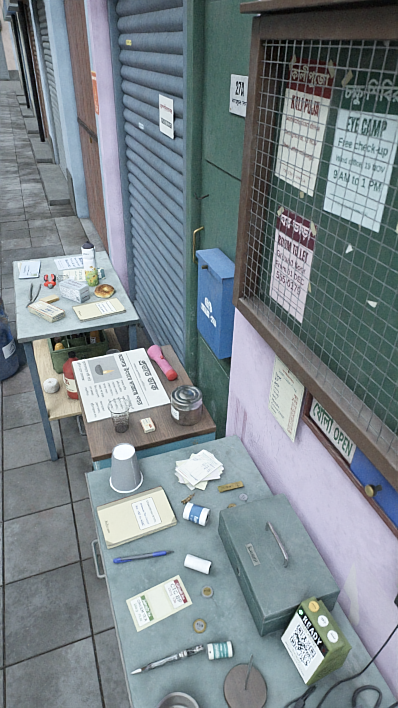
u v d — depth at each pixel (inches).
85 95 158.78
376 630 36.17
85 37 138.40
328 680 33.40
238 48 49.98
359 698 32.52
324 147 30.50
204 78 60.60
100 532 43.03
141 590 38.57
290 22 27.86
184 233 76.52
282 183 36.33
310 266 31.30
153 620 36.57
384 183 23.42
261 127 35.43
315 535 43.18
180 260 87.09
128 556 40.79
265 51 31.62
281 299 39.85
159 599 37.96
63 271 93.09
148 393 61.10
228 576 39.76
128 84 101.27
